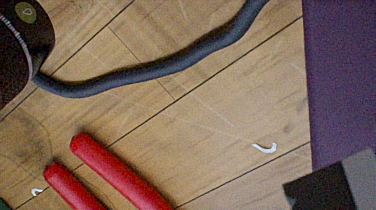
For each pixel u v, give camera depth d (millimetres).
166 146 393
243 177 377
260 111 346
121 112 395
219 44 325
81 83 398
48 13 334
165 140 390
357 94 233
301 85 326
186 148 386
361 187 118
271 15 313
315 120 244
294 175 359
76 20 352
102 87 381
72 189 441
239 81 342
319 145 244
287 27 312
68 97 399
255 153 363
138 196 409
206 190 397
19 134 453
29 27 320
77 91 393
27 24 319
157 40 353
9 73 312
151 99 378
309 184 124
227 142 369
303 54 316
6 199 504
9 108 443
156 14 344
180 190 408
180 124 378
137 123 394
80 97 394
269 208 381
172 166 400
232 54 335
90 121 412
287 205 373
